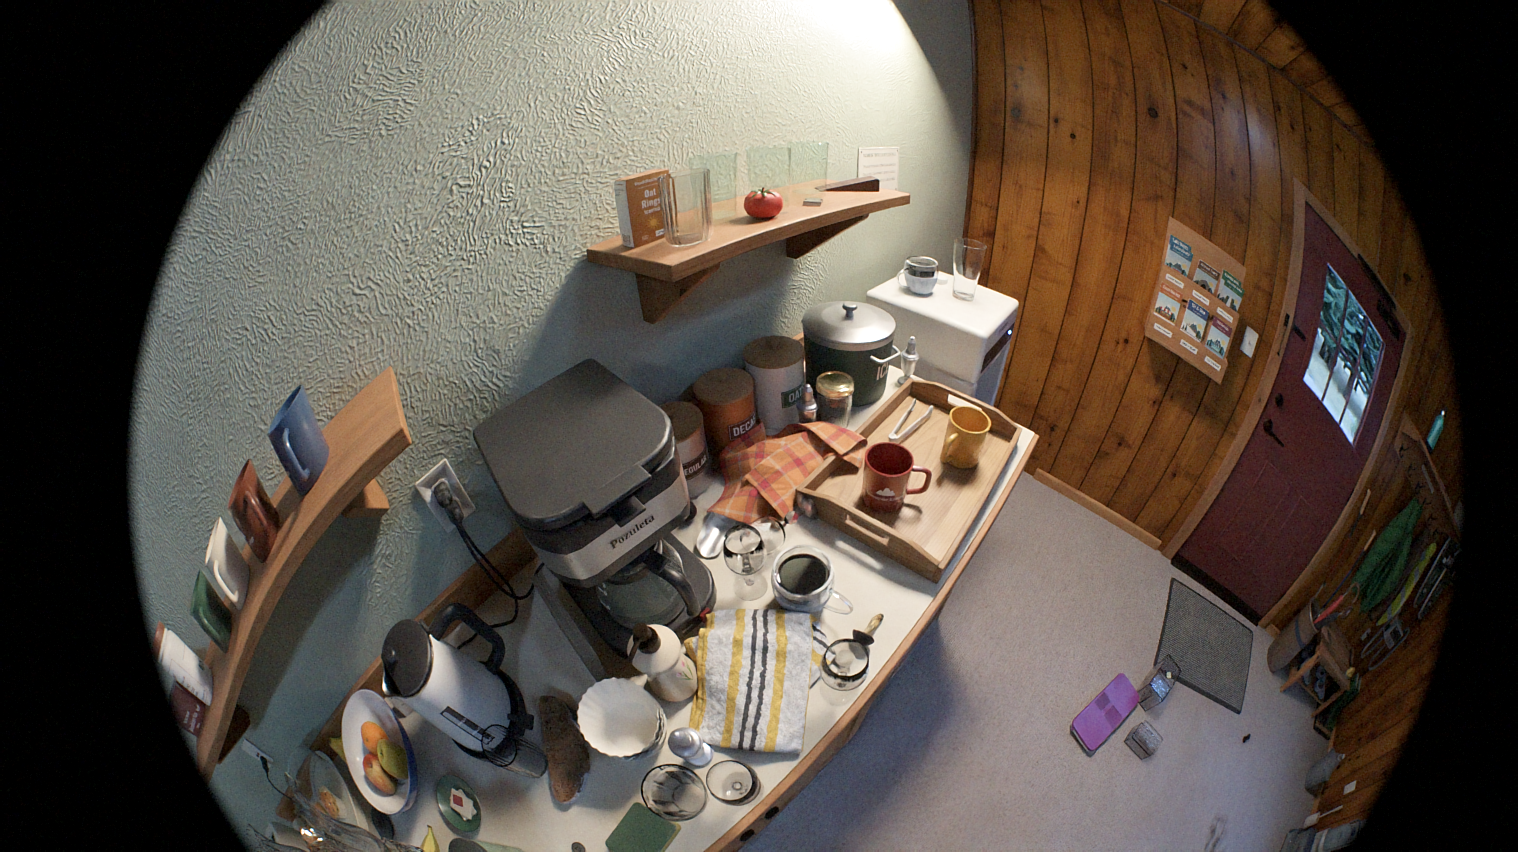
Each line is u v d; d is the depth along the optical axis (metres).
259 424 0.184
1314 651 0.713
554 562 0.431
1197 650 1.307
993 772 1.174
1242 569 1.328
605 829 0.427
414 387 0.448
